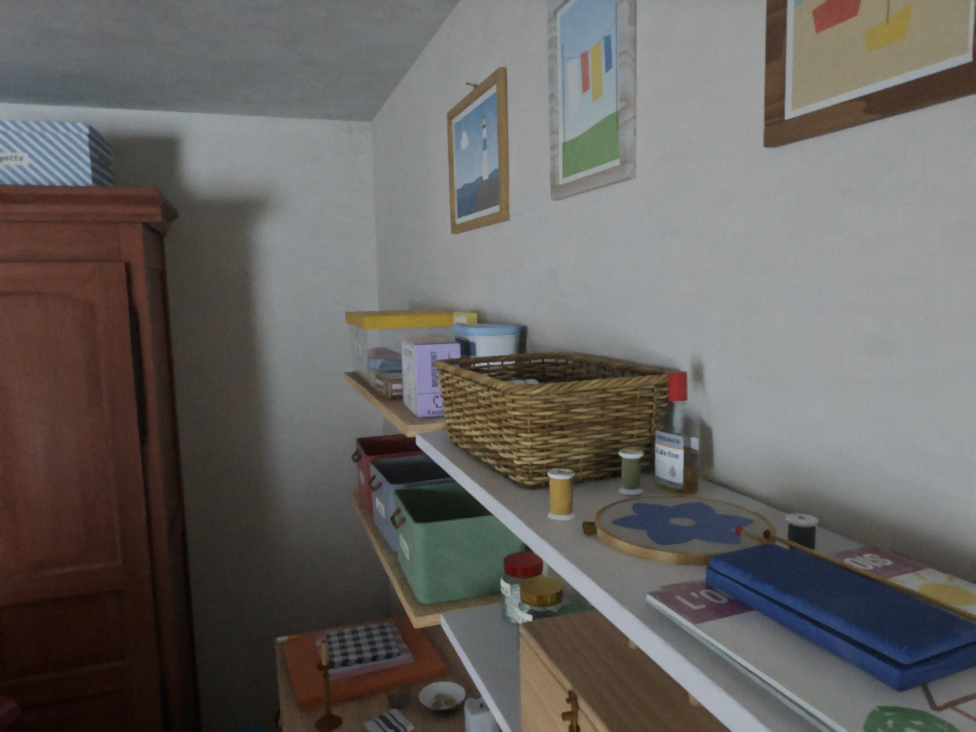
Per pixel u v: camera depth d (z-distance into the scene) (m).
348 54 1.881
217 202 2.514
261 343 2.614
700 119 0.768
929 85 0.497
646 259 0.888
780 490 0.684
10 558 1.902
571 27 1.027
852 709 0.345
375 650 1.727
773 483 0.693
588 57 0.985
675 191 0.820
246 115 2.510
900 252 0.543
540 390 0.734
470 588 1.241
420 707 1.579
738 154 0.713
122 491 1.971
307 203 2.612
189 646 2.552
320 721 1.519
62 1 1.499
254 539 2.684
